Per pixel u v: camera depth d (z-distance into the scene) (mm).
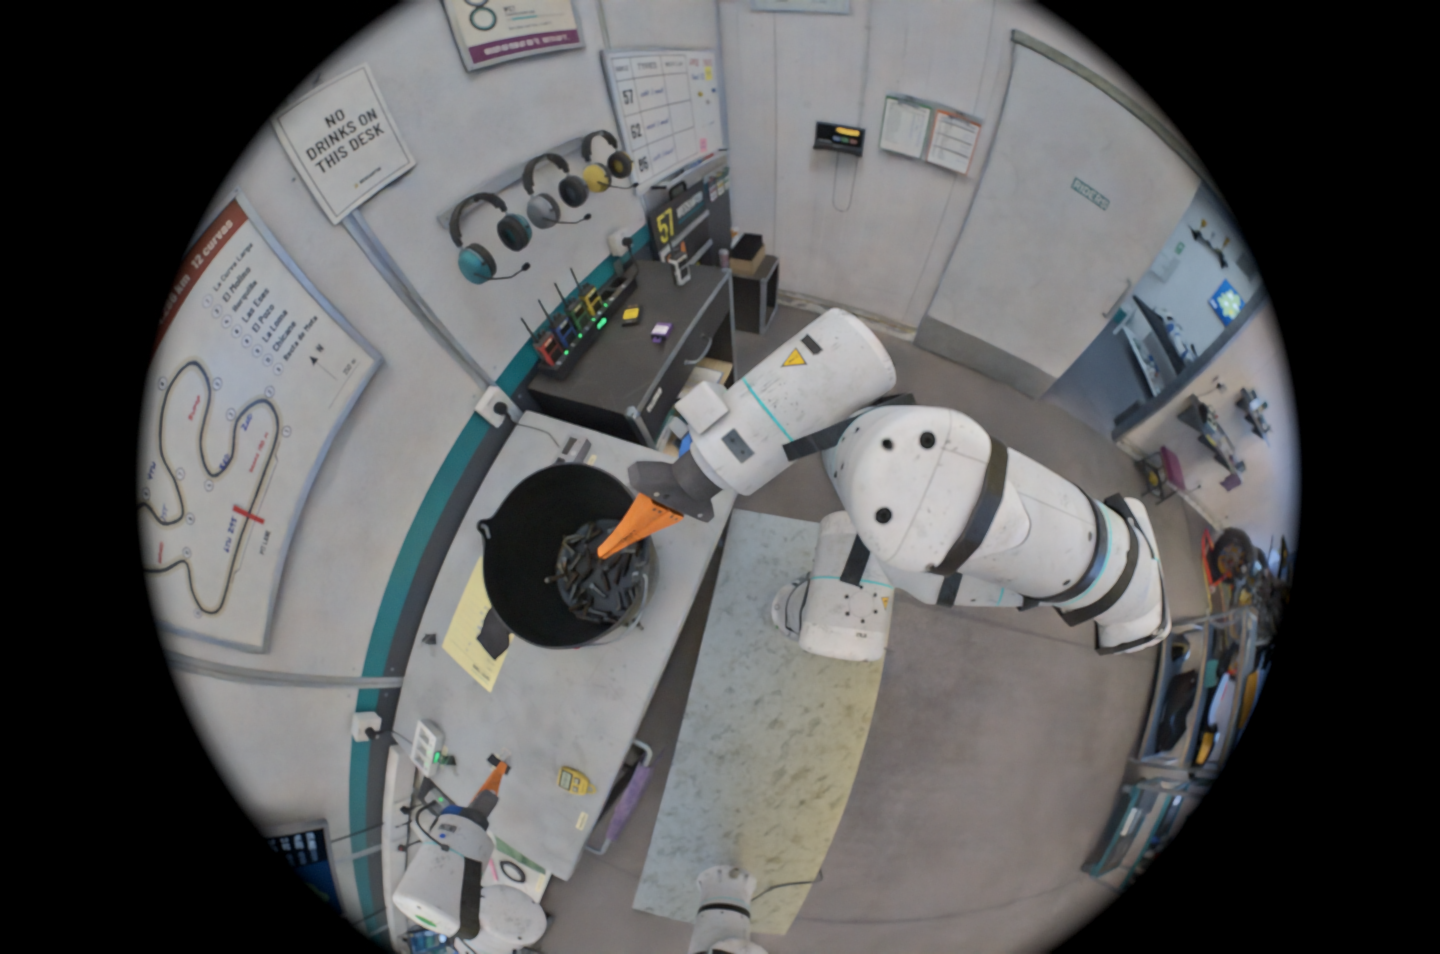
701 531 740
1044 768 871
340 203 192
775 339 2148
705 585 1557
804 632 409
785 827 533
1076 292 1021
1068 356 1379
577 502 685
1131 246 550
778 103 974
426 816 199
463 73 197
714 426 303
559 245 774
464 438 740
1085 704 966
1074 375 1925
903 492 162
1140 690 827
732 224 1795
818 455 1782
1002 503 150
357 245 278
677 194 1157
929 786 1016
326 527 391
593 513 735
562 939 566
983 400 1859
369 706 471
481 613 688
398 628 604
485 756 532
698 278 1040
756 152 1295
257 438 206
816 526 847
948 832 852
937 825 892
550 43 269
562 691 610
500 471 848
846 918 665
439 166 331
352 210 224
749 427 289
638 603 512
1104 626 178
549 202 559
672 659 1426
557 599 671
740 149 1301
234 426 153
